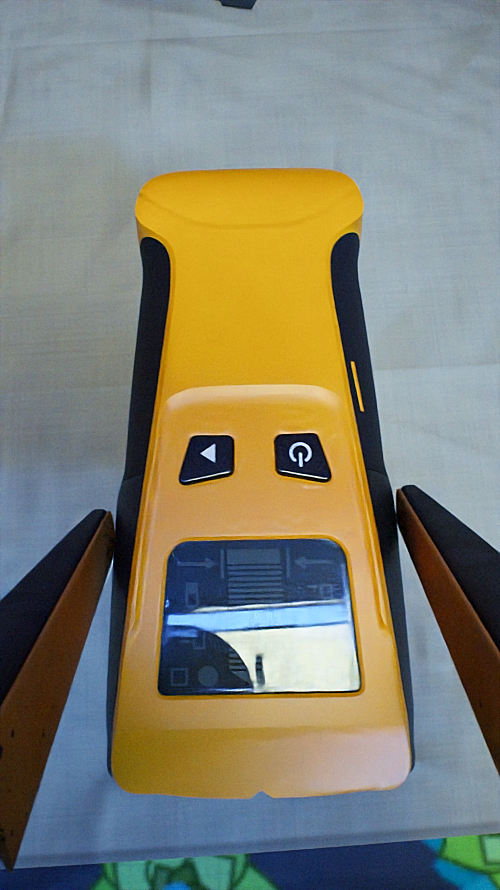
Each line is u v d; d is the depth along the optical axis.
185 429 0.147
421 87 0.329
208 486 0.144
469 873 0.246
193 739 0.132
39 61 0.332
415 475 0.282
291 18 0.339
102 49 0.334
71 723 0.257
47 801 0.250
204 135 0.321
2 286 0.302
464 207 0.313
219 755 0.132
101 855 0.246
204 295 0.154
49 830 0.248
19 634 0.108
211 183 0.163
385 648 0.136
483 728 0.100
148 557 0.141
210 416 0.148
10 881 0.244
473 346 0.296
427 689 0.261
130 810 0.250
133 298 0.300
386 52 0.334
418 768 0.254
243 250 0.157
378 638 0.136
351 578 0.139
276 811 0.250
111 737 0.135
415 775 0.253
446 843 0.248
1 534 0.275
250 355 0.151
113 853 0.246
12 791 0.090
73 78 0.329
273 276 0.155
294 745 0.132
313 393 0.149
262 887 0.245
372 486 0.146
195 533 0.142
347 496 0.143
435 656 0.264
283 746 0.132
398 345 0.296
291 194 0.161
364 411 0.152
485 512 0.278
